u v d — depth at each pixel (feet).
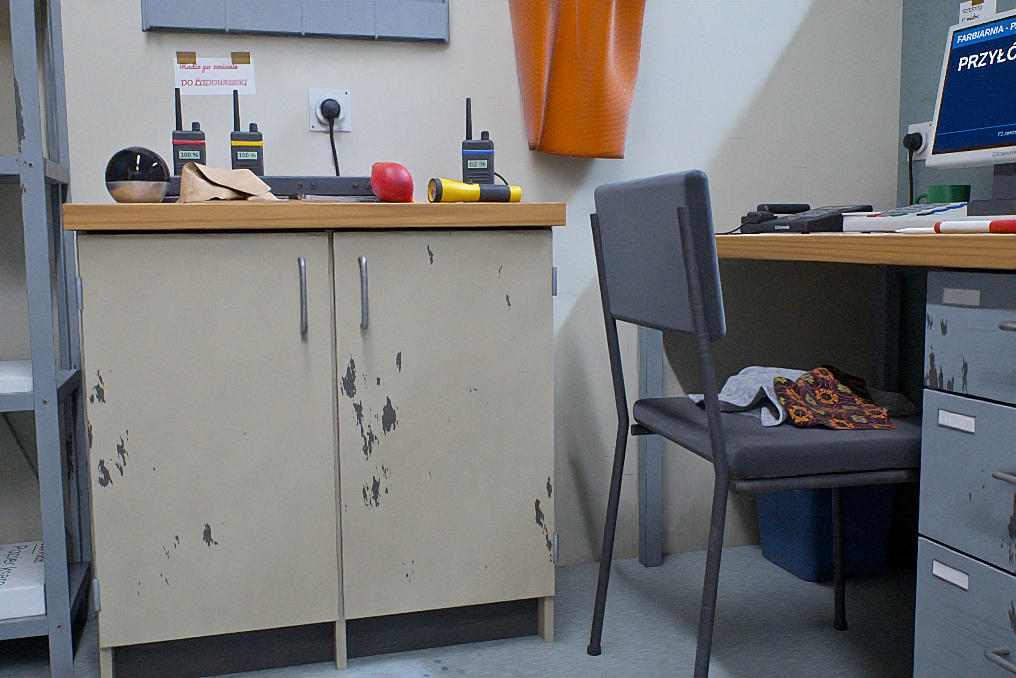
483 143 5.723
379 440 5.427
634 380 7.281
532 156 6.896
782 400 4.812
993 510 3.872
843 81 7.509
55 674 5.381
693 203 4.141
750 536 7.684
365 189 5.871
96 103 6.098
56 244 6.062
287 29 6.273
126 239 4.967
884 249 4.319
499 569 5.696
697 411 5.164
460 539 5.613
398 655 5.745
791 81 7.388
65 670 5.393
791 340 7.610
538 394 5.655
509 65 6.787
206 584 5.247
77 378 6.064
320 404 5.318
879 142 7.648
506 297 5.544
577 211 7.028
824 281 7.638
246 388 5.202
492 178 5.747
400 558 5.527
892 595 6.600
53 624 5.352
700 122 7.219
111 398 5.023
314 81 6.442
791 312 7.585
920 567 4.297
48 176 5.328
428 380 5.469
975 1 6.857
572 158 6.978
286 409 5.271
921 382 7.549
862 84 7.556
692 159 7.231
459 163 6.759
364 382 5.371
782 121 7.401
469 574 5.649
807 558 6.821
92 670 5.592
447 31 6.549
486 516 5.642
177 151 5.694
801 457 4.322
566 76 6.665
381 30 6.434
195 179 5.147
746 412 5.021
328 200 5.178
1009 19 5.628
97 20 6.053
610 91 6.531
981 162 5.724
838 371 5.319
